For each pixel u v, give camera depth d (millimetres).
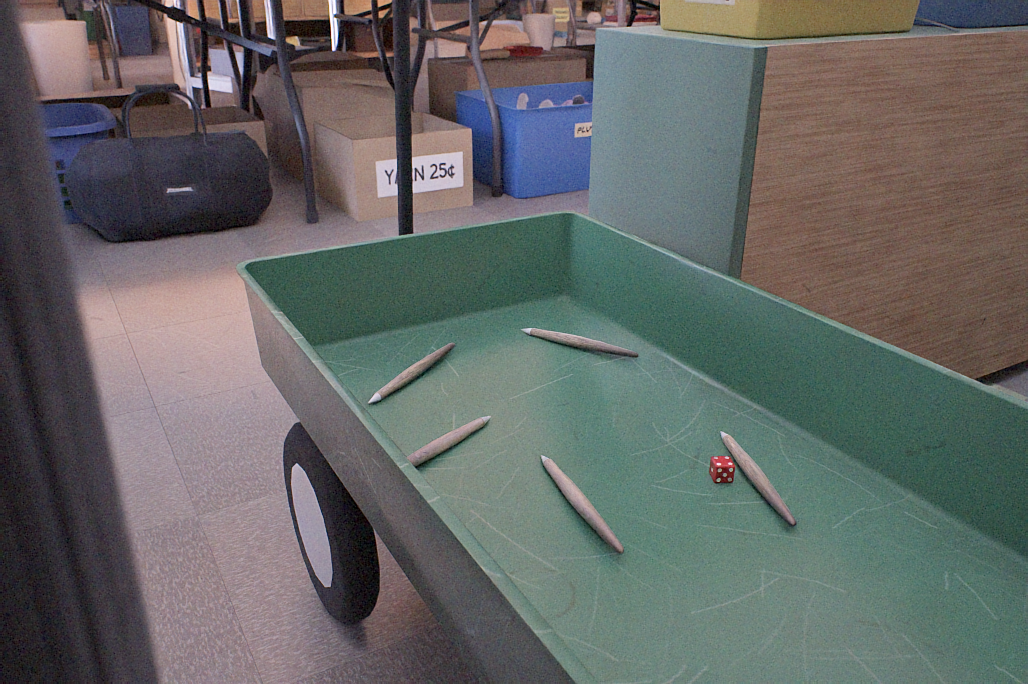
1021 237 1184
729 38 903
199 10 2897
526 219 974
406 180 915
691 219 950
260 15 4390
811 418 727
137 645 129
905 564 580
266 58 3407
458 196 2220
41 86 3906
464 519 624
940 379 616
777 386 756
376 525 603
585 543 599
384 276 907
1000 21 1065
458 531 441
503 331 940
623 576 567
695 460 699
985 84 1020
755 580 564
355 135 2327
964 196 1081
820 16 909
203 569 907
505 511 634
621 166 1043
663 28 1006
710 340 823
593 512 612
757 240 919
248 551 934
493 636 441
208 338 1456
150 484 1052
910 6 972
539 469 686
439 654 797
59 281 107
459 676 773
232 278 1729
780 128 876
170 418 1203
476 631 463
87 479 115
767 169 888
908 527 618
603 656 502
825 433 717
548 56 2805
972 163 1064
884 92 935
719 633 520
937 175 1037
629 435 736
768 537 606
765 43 851
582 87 2704
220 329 1492
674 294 859
